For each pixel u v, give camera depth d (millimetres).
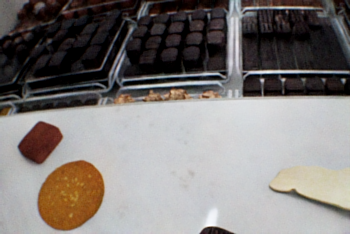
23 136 226
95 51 431
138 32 486
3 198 191
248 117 211
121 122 221
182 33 483
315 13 489
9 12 611
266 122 207
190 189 183
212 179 185
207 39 454
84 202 179
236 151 196
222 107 219
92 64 434
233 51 496
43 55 474
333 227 160
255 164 189
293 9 502
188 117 217
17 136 227
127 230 171
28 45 505
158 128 213
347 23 484
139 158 200
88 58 426
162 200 180
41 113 239
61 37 483
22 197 190
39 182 196
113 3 546
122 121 221
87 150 209
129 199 182
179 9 584
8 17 611
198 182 185
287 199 173
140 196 183
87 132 219
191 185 184
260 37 477
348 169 173
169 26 518
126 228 171
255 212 170
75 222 171
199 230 167
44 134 209
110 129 218
